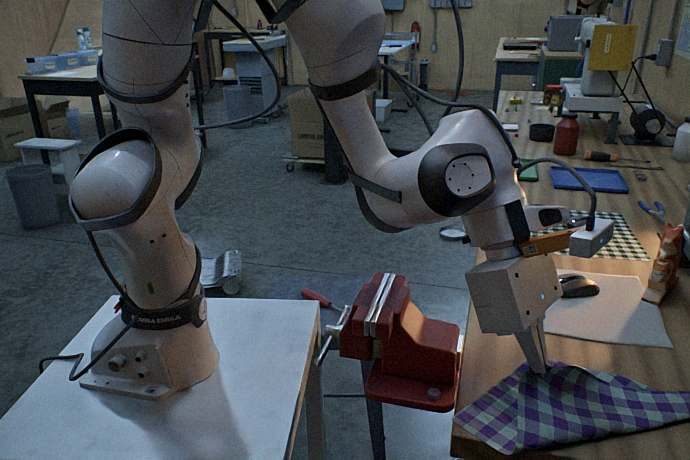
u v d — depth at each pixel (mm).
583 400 757
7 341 2495
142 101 694
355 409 2054
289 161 5063
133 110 713
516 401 777
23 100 5376
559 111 2454
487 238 710
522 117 2477
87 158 741
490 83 8288
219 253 3301
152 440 769
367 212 751
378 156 749
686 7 2367
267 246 3381
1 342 2489
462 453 730
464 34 8120
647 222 1358
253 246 3384
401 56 8490
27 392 866
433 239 3435
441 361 778
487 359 868
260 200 4129
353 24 601
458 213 660
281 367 913
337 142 740
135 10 651
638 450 693
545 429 697
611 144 2031
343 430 1957
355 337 805
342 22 598
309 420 1194
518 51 4971
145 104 702
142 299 817
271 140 5790
